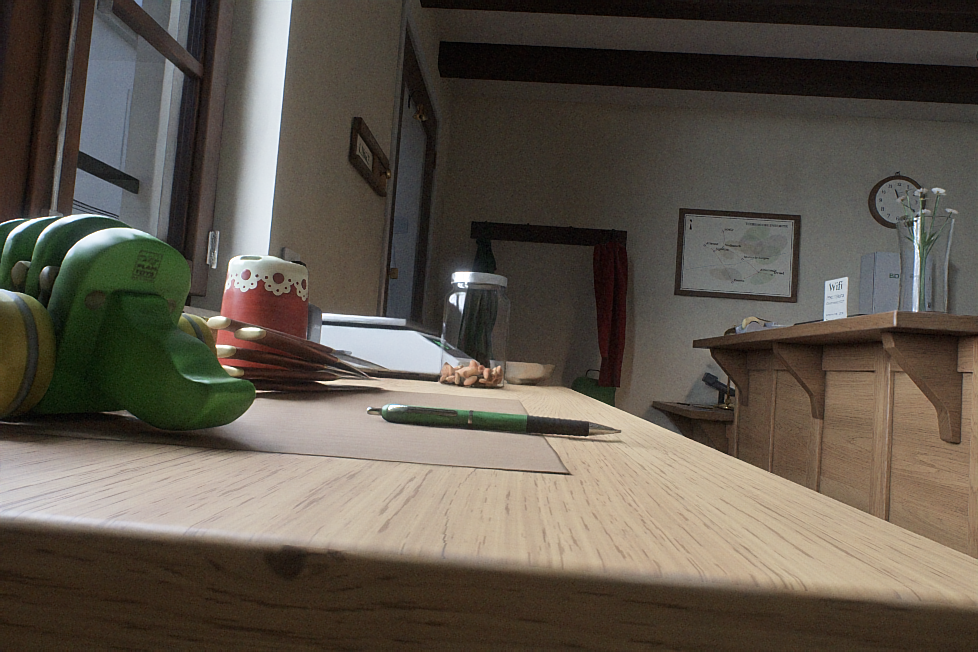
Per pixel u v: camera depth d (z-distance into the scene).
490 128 3.622
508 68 3.013
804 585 0.117
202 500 0.145
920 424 1.481
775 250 3.495
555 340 3.537
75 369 0.246
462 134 3.627
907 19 2.361
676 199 3.552
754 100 3.427
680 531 0.149
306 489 0.165
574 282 3.552
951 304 3.449
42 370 0.224
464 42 3.030
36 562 0.121
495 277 0.916
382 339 1.059
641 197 3.562
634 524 0.153
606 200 3.568
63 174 0.768
